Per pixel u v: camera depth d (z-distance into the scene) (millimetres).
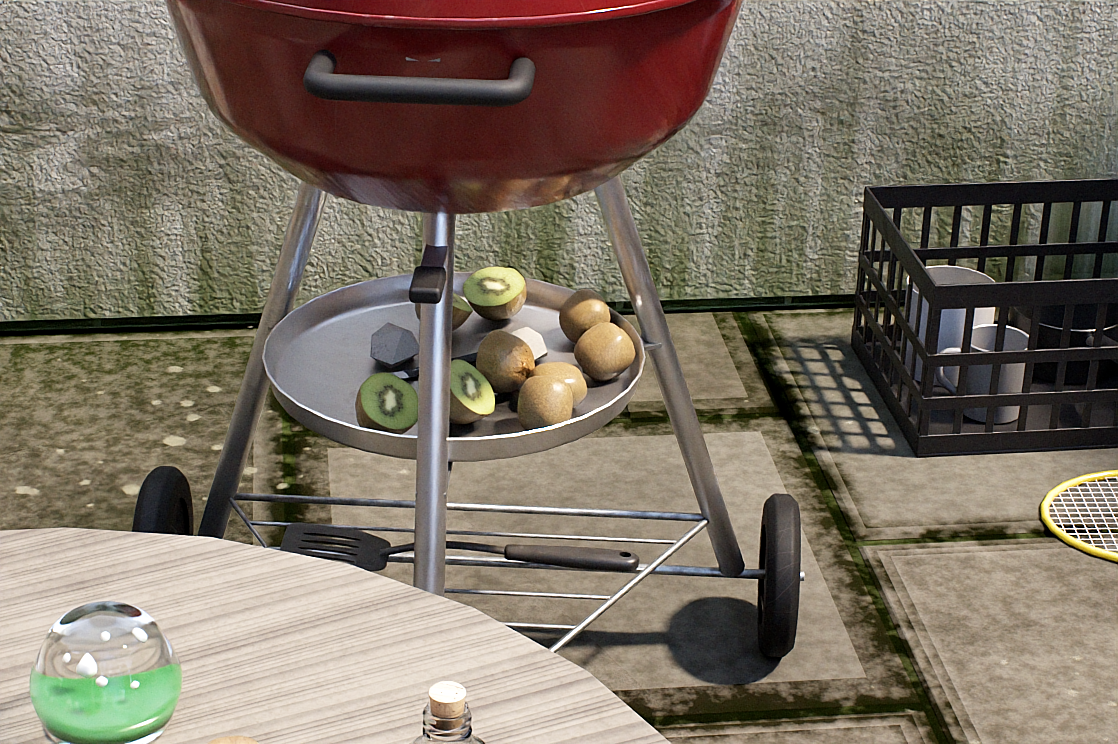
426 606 1132
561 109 1580
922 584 2289
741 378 2710
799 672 2140
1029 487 2478
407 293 2033
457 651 1096
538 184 1640
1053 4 2749
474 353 1930
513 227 2796
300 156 1630
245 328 2818
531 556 2005
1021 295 2458
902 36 2744
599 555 2005
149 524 2100
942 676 2138
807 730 2054
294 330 1952
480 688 1067
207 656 1087
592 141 1615
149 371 2695
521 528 2375
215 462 2492
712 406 2642
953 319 2647
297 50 1555
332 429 1777
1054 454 2550
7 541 1181
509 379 1844
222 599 1134
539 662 1088
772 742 2036
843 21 2726
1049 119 2819
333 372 1906
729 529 2111
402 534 2358
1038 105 2808
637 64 1589
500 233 2798
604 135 1617
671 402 2017
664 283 2857
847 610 2242
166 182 2714
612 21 1550
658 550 2340
